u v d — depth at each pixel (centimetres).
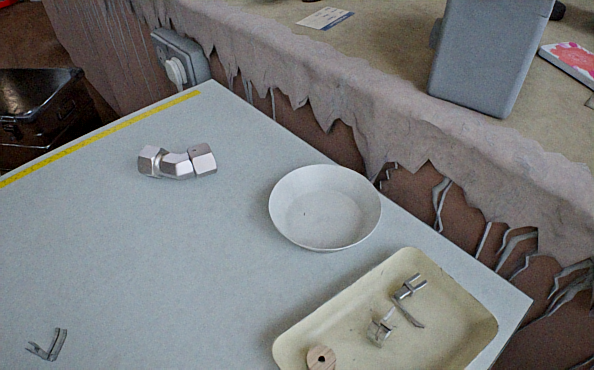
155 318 32.0
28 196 43.2
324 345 28.6
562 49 44.8
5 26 315.2
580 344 35.2
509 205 33.8
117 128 52.7
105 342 30.3
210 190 43.2
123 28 104.7
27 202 42.5
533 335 40.3
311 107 52.3
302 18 55.1
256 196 42.4
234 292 33.7
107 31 121.4
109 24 115.0
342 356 29.2
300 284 34.2
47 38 281.0
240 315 32.1
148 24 83.5
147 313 32.3
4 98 145.4
